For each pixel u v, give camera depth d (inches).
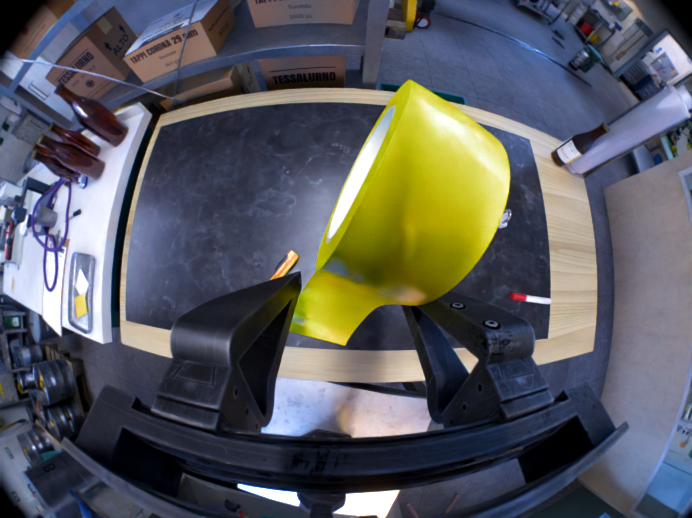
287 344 17.92
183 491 34.68
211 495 38.91
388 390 22.32
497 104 58.20
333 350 18.06
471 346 2.58
